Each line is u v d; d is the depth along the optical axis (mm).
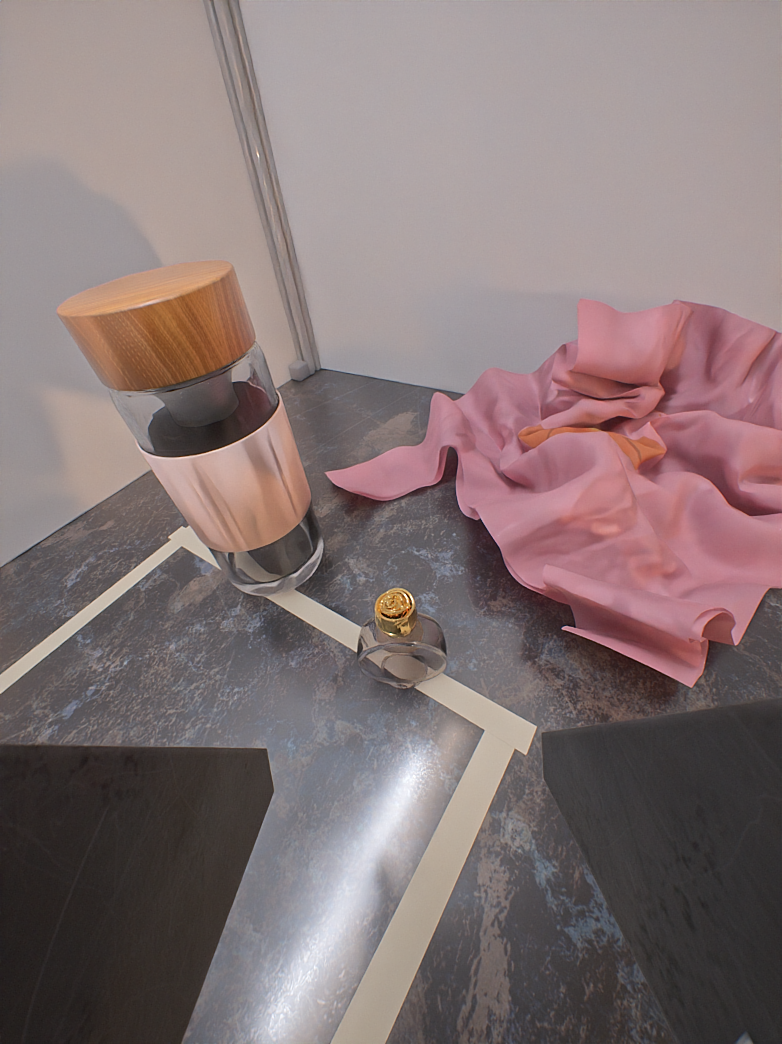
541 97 244
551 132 251
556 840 155
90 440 343
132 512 350
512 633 218
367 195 341
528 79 242
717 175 223
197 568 289
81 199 286
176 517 336
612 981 128
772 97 197
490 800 167
